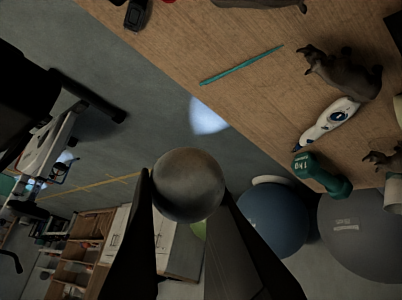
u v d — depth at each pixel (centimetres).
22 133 15.5
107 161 304.2
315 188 82.4
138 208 13.8
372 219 162.2
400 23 33.8
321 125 52.2
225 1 31.1
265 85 49.8
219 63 47.5
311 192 270.2
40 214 167.8
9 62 12.9
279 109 54.7
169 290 360.5
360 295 219.9
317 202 277.4
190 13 40.3
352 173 70.6
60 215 654.2
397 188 61.8
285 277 14.1
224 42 43.5
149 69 165.2
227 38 42.8
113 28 45.4
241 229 15.4
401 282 169.7
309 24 38.1
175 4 39.5
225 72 48.4
